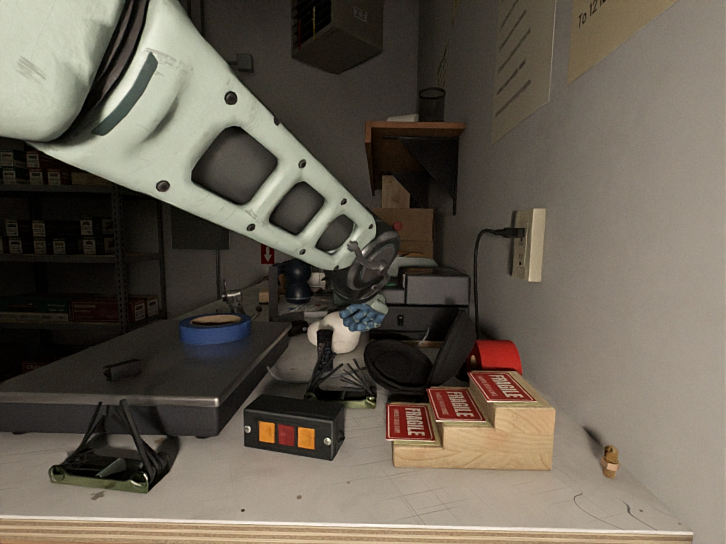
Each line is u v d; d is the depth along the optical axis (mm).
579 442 410
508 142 717
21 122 100
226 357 499
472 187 984
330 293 1373
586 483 342
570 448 398
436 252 1560
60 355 2570
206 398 379
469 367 540
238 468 354
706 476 278
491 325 800
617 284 384
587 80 447
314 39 1918
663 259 323
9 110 96
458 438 354
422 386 514
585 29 452
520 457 356
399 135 1156
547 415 351
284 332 646
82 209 2647
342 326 682
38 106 100
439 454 356
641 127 354
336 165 2597
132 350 521
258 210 208
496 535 289
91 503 305
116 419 336
